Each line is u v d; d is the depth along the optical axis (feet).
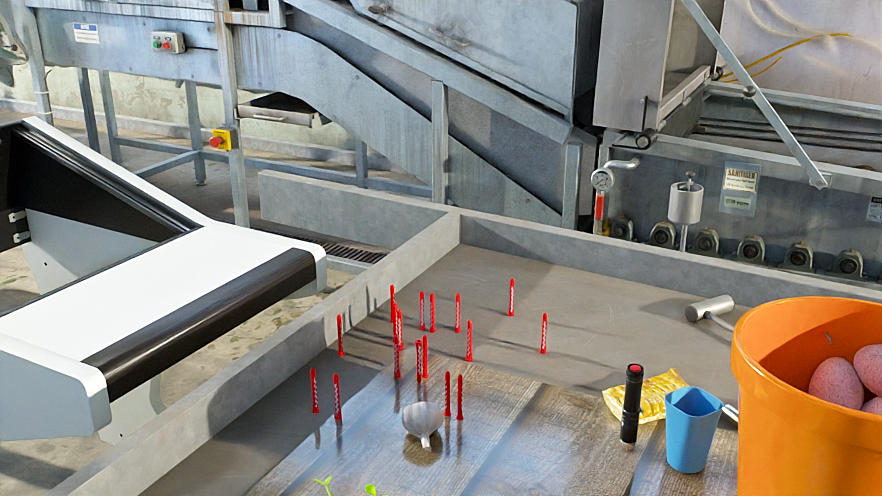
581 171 8.541
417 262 5.577
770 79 11.894
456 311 4.850
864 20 11.029
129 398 7.301
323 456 3.817
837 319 3.268
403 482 3.649
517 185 8.802
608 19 7.580
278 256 5.585
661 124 8.026
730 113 10.121
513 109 8.369
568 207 8.473
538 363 4.581
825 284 4.968
